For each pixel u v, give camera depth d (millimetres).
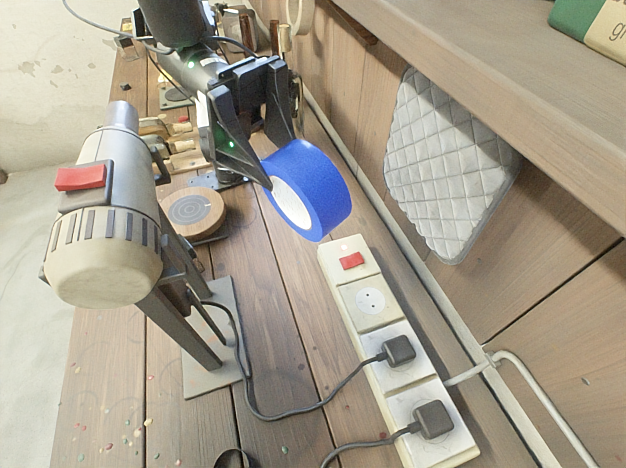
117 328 516
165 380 465
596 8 123
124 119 326
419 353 445
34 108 1835
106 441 417
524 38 138
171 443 415
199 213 609
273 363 480
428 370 431
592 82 112
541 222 277
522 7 165
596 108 100
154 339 504
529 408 354
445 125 302
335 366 476
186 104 959
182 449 411
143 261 217
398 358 418
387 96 470
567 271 266
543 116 104
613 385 253
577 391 287
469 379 464
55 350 1328
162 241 235
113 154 263
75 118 1947
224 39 352
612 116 97
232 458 405
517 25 148
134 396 452
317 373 470
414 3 170
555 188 257
